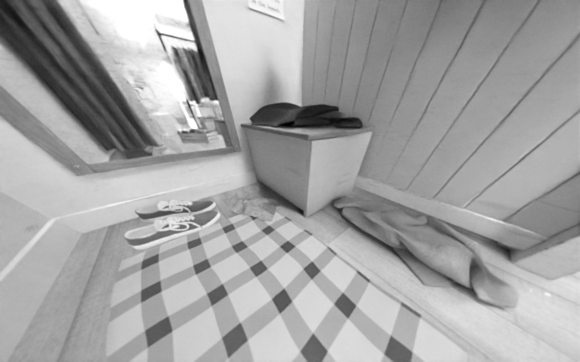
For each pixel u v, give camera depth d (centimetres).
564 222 35.9
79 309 32.4
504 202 41.7
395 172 60.4
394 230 43.7
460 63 37.1
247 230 53.8
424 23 38.6
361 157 64.6
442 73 40.0
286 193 65.2
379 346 27.5
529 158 35.6
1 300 28.4
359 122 54.8
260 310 32.3
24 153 37.8
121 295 34.4
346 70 57.5
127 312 31.6
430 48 39.6
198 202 63.5
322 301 34.0
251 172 84.0
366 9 45.7
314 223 58.1
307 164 44.9
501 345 28.1
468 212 48.1
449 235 41.8
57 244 42.7
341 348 27.3
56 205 45.7
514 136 35.9
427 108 45.1
